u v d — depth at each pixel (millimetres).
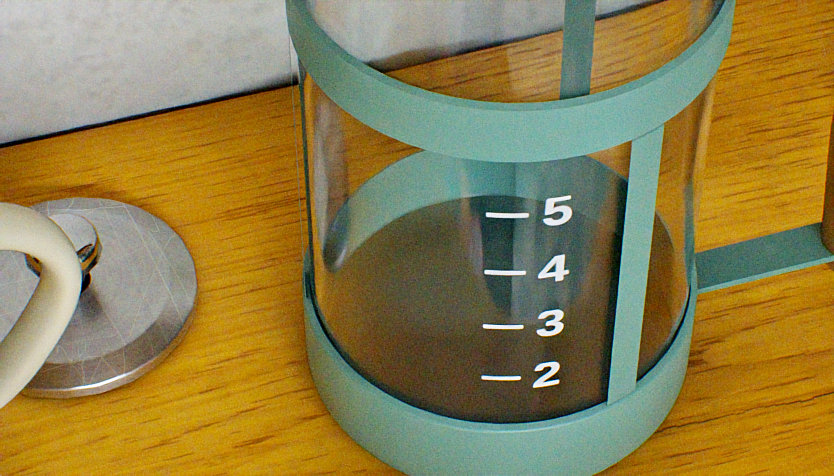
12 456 566
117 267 598
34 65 625
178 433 571
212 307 599
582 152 466
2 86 627
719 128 644
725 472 563
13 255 601
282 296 602
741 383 582
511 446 539
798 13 677
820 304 600
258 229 618
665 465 565
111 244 604
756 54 665
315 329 555
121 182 630
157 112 652
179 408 576
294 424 573
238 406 577
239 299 601
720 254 576
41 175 632
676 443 569
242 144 640
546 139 461
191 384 582
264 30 642
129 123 645
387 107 464
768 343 591
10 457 566
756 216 622
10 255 601
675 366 556
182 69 643
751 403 578
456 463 546
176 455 566
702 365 586
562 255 491
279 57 651
